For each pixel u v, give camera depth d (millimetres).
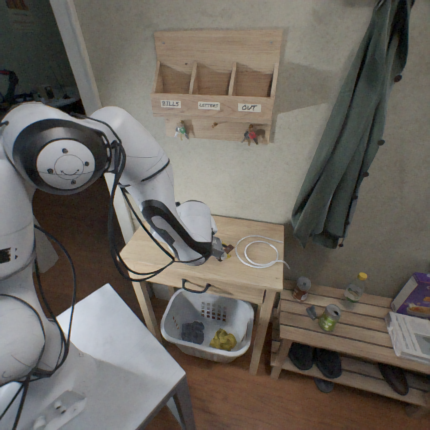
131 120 417
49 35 3876
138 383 636
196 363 1351
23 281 458
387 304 1138
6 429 518
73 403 592
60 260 1976
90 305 820
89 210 2533
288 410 1179
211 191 1079
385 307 1133
